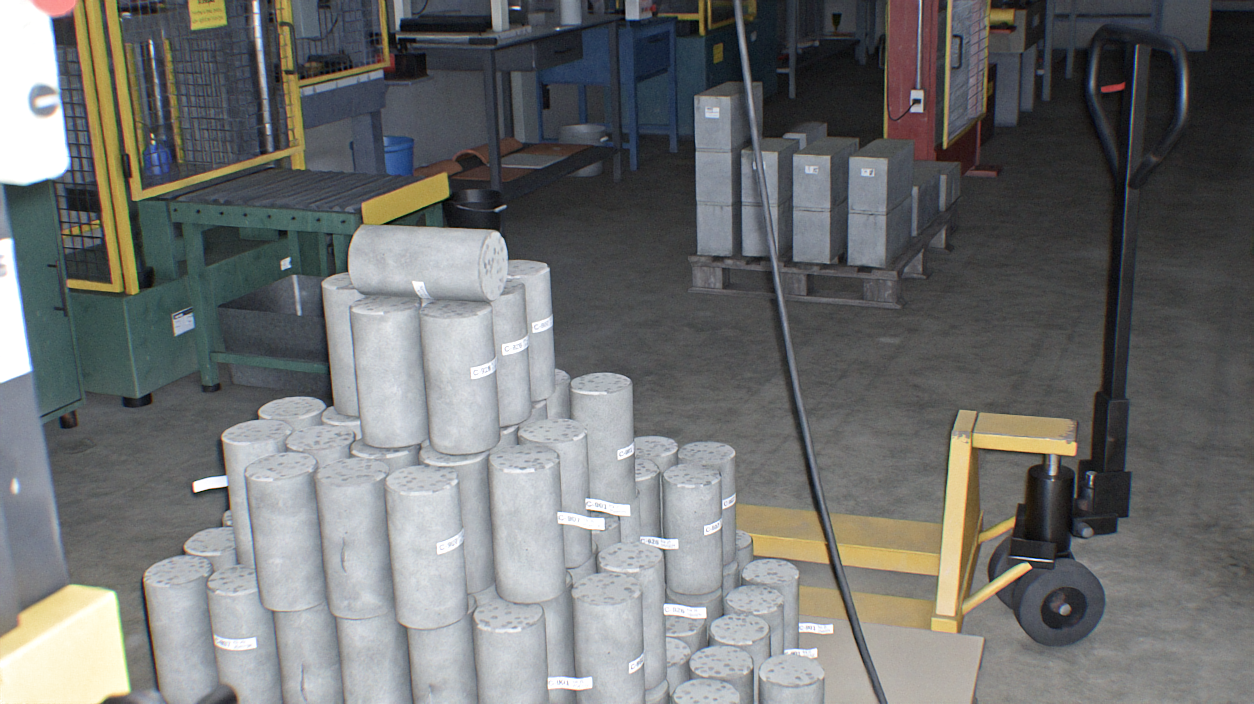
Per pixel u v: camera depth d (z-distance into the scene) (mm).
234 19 5330
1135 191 2786
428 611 1967
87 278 4649
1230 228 6311
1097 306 5264
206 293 4597
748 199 5468
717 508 2452
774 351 4885
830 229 5354
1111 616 3097
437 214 4773
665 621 2200
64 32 4543
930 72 6494
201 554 2230
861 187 5255
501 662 1984
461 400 2009
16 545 1003
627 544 2213
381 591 2009
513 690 1997
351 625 2043
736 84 5664
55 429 4387
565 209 7095
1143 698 2790
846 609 2985
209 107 5273
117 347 4472
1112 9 12378
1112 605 3142
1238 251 5937
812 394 4471
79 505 3834
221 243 5054
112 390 4532
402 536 1940
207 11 4588
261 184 4680
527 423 2213
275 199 4458
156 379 4569
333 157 6535
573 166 7180
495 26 6469
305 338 4552
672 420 4295
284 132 5178
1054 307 5268
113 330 4458
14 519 999
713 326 5178
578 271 5964
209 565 2188
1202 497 3660
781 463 3956
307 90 5565
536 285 2183
